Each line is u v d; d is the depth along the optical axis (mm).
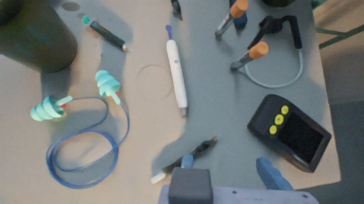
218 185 281
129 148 264
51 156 241
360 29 649
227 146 290
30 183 238
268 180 199
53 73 256
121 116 266
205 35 303
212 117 291
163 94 280
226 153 289
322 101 330
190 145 280
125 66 274
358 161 1410
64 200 243
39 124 246
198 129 285
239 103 301
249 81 308
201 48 299
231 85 302
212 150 285
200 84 293
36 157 242
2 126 239
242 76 307
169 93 282
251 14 322
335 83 855
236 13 236
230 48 308
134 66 277
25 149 241
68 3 269
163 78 283
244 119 300
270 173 197
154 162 268
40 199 238
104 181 254
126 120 267
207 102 292
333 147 325
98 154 256
